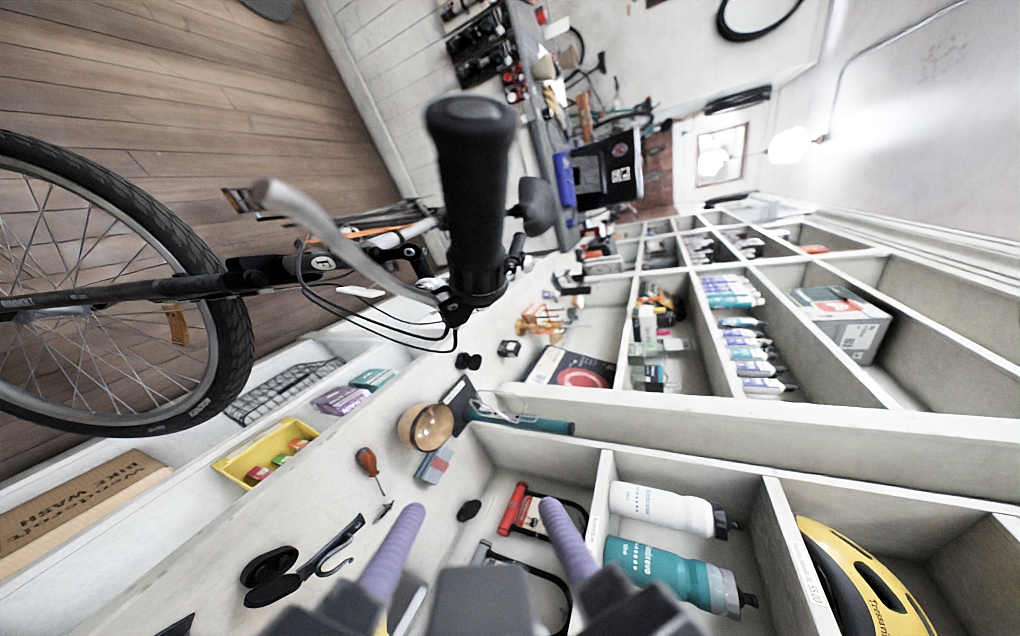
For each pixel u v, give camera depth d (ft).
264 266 1.424
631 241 8.886
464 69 3.901
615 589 0.366
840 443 2.081
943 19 6.109
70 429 1.989
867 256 4.319
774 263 4.785
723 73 10.940
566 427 2.132
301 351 3.649
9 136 1.335
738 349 2.927
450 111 0.327
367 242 1.697
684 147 17.423
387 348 3.047
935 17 6.276
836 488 1.608
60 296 1.402
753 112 15.650
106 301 1.417
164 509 1.656
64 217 2.414
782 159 10.865
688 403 2.368
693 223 11.303
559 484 2.759
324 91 4.389
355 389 2.433
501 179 0.403
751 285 4.383
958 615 1.546
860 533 1.775
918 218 6.919
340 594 0.360
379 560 0.447
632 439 2.891
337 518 1.582
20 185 2.253
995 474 1.831
